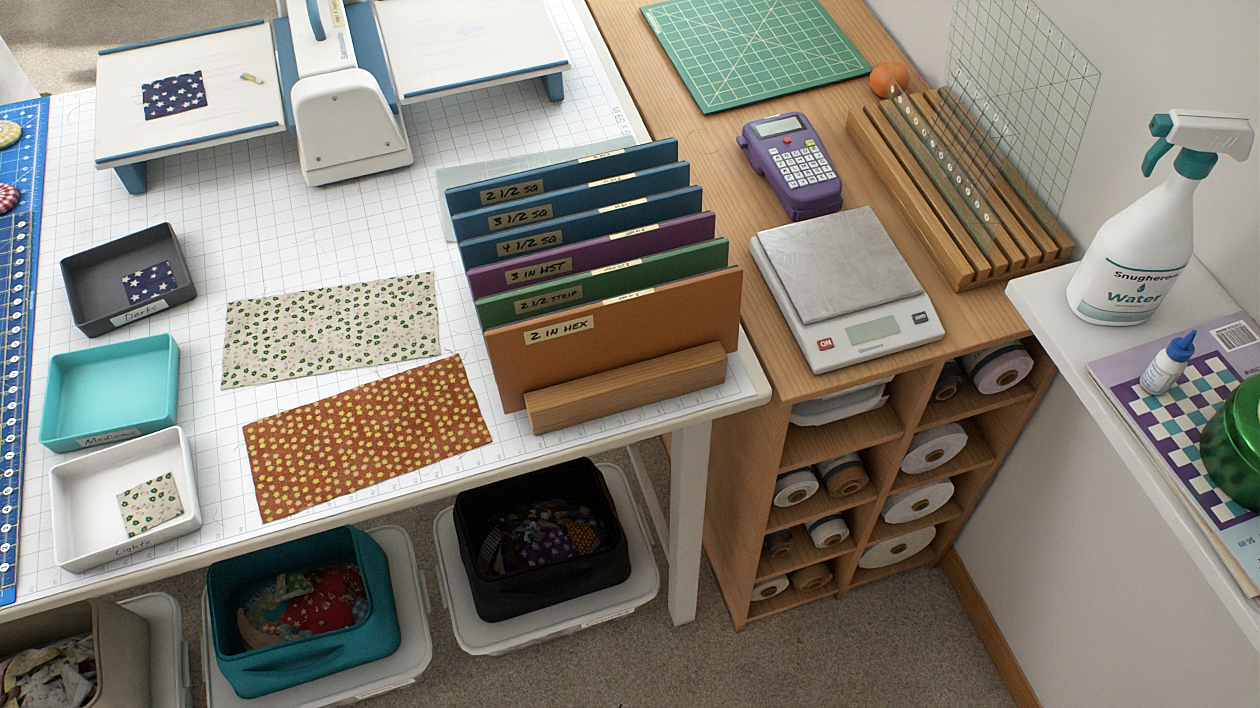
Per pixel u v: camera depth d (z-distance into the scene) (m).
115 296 1.276
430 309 1.262
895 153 1.406
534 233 1.124
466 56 1.430
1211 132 0.844
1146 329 1.044
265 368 1.208
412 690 1.872
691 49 1.593
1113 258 0.969
